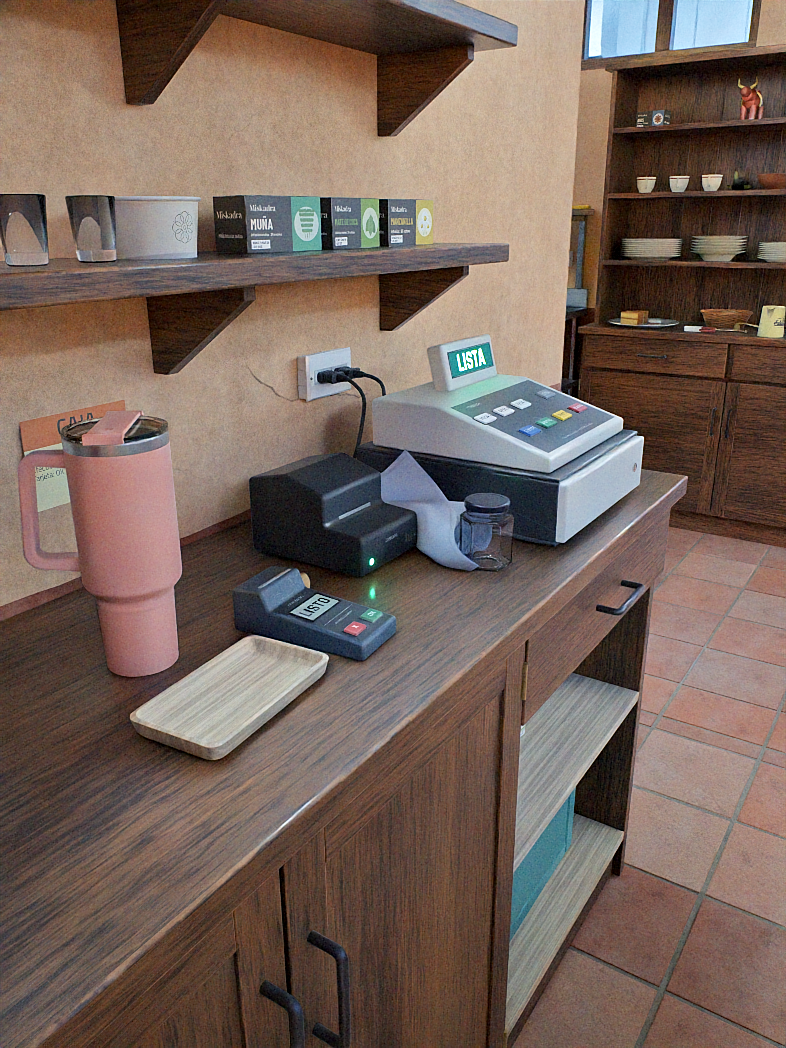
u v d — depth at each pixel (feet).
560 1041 4.790
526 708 3.565
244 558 3.824
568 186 6.870
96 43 3.146
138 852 2.046
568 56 6.437
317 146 4.265
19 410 3.159
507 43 4.238
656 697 8.213
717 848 6.244
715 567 11.250
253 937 2.185
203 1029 2.105
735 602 10.244
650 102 12.384
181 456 3.881
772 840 6.316
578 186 13.347
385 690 2.741
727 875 5.986
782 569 11.179
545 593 3.441
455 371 4.442
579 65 6.627
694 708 8.024
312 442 4.675
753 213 12.057
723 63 11.154
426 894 3.094
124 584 2.671
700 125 11.267
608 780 5.796
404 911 2.962
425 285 4.751
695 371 11.743
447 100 5.169
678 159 12.396
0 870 1.993
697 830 6.427
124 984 1.739
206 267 2.843
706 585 10.704
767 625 9.660
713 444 11.894
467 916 3.482
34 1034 1.589
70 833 2.112
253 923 2.173
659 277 13.024
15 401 3.138
